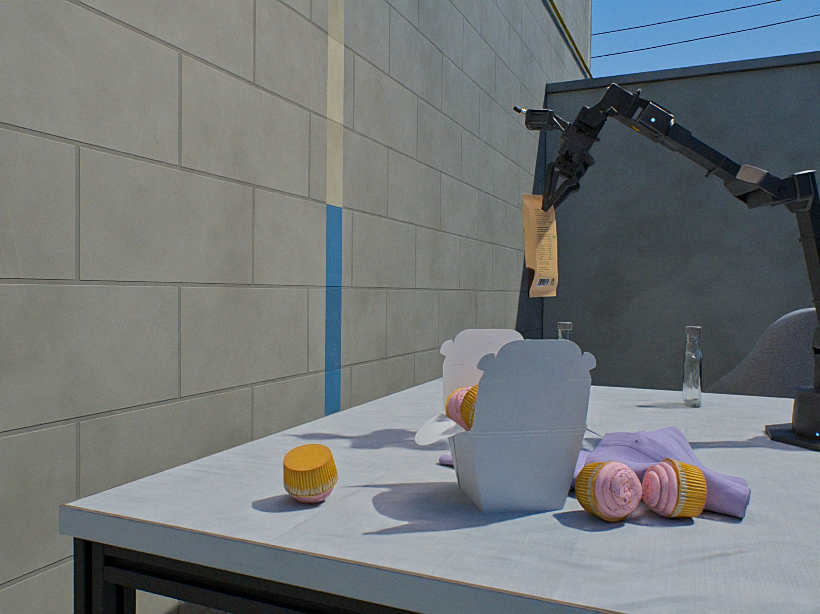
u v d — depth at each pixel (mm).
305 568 589
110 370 998
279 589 613
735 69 3194
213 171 1195
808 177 1023
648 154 3386
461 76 2369
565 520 684
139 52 1035
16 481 865
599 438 1074
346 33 1618
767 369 1979
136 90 1031
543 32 3502
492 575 548
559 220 3583
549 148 3598
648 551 604
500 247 2864
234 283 1256
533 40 3310
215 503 724
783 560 587
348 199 1646
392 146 1867
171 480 809
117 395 1011
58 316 916
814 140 3080
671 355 3359
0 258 839
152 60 1059
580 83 3502
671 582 539
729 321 3244
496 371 665
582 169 1125
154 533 659
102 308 982
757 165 3180
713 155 1061
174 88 1104
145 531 663
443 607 538
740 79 3203
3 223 841
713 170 1079
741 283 3219
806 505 742
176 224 1115
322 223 1537
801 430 1069
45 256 896
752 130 3186
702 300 3293
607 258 3481
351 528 653
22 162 863
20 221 862
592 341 3522
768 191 1026
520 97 3109
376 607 573
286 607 614
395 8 1865
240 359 1277
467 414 702
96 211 969
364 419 1209
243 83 1266
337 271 1605
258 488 781
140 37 1036
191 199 1146
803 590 528
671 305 3354
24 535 877
